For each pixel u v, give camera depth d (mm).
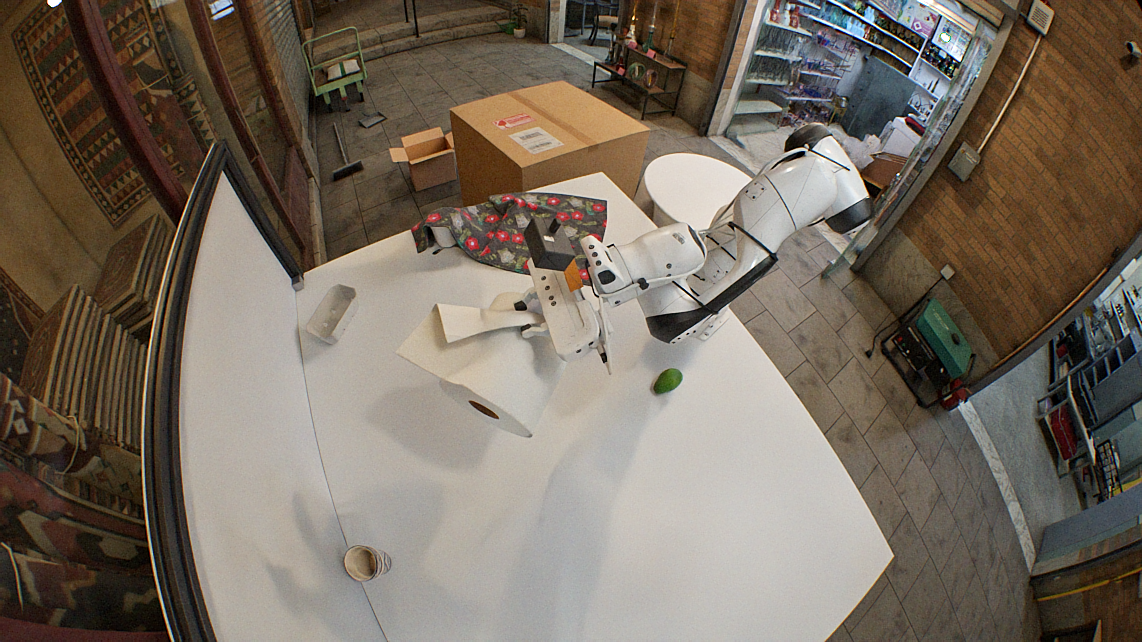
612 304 581
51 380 600
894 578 1181
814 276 2295
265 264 905
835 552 730
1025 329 1100
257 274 829
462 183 2179
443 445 886
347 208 2441
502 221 1278
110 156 1129
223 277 629
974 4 571
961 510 1316
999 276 1234
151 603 352
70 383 735
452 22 4850
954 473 1466
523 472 863
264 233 922
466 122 1686
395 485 821
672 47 2976
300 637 368
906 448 1596
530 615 678
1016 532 1088
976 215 1281
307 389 935
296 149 2175
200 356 469
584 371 1016
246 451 515
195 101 1295
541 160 1500
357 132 3086
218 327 560
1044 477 1258
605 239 1291
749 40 2382
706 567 740
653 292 624
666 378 955
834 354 1947
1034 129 651
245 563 360
